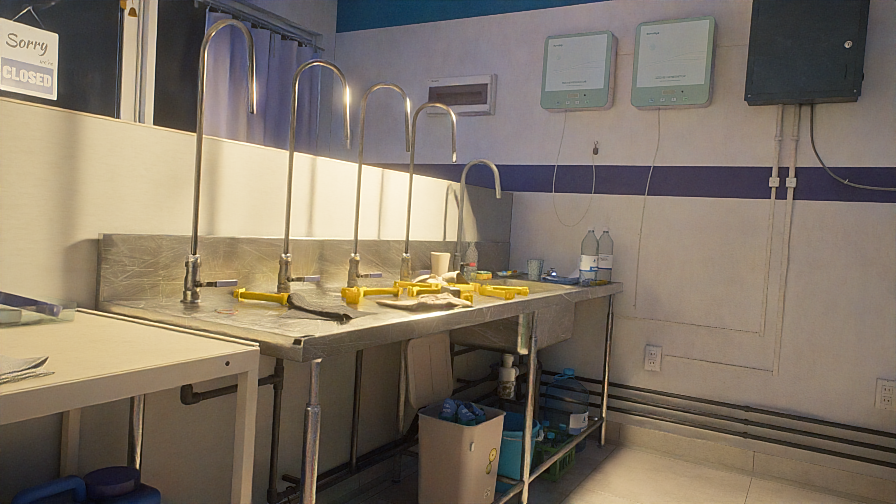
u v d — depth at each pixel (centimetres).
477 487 216.5
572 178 333.6
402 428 255.8
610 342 313.2
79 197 145.6
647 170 314.9
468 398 321.3
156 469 168.2
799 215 283.0
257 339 124.0
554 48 327.9
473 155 362.0
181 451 174.5
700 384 302.9
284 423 208.2
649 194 314.4
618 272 321.8
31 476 141.3
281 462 208.4
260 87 352.3
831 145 277.2
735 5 295.8
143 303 153.0
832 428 277.1
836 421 276.3
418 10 380.2
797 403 283.4
